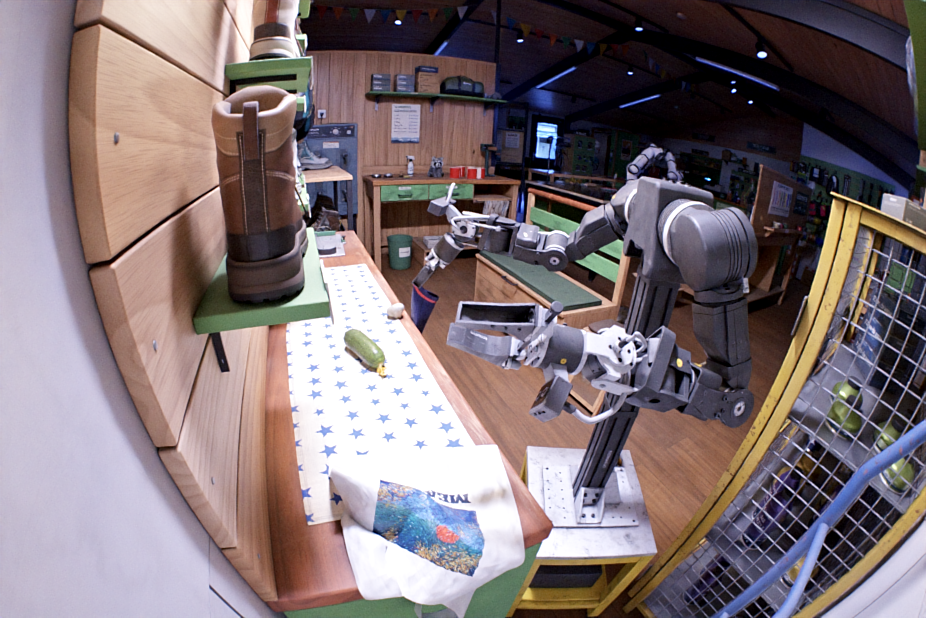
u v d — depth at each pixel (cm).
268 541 39.0
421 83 325.9
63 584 6.4
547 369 43.0
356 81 323.6
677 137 963.1
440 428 64.1
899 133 134.9
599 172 1066.0
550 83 702.8
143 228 19.7
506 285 245.3
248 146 26.4
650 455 156.0
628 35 429.7
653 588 78.3
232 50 45.1
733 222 37.8
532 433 173.2
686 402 40.9
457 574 38.9
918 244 22.8
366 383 74.8
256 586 30.3
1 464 5.7
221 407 35.1
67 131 11.3
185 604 16.0
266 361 77.9
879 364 51.5
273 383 72.4
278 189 30.2
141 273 19.3
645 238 54.7
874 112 152.6
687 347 249.9
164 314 23.0
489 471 54.7
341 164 344.5
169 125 23.4
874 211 30.3
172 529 19.2
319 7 323.9
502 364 48.8
